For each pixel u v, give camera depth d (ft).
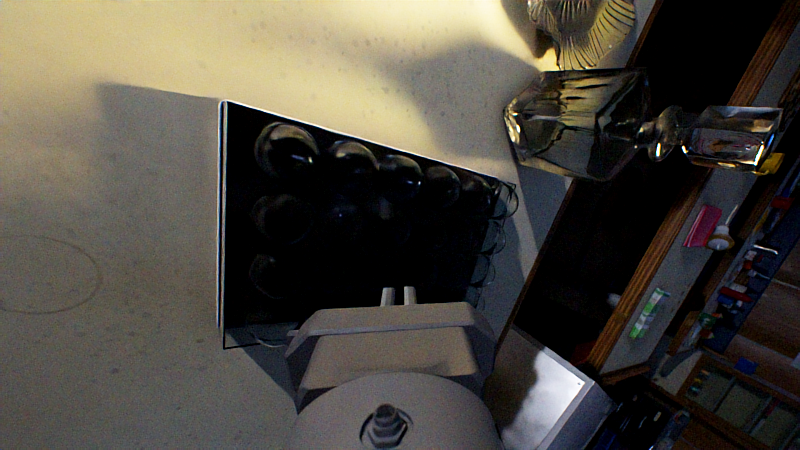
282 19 0.817
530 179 1.678
